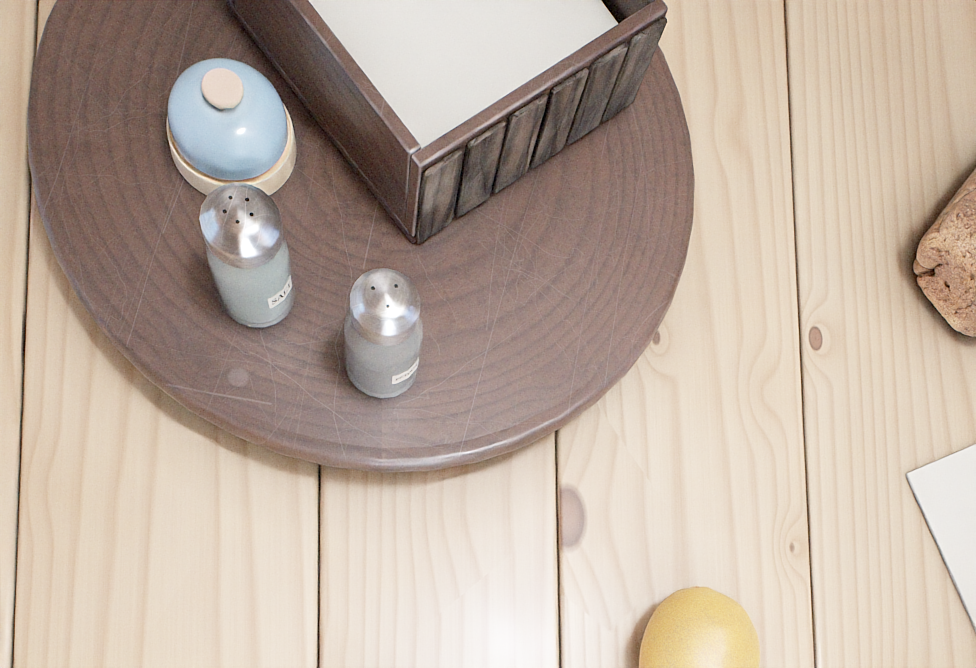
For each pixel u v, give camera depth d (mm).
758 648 567
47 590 551
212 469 575
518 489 609
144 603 560
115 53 551
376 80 522
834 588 642
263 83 524
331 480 587
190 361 541
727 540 631
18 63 578
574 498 615
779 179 666
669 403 634
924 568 656
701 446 635
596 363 586
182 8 561
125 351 537
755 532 636
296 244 560
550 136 562
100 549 558
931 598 655
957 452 666
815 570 641
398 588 588
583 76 525
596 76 535
